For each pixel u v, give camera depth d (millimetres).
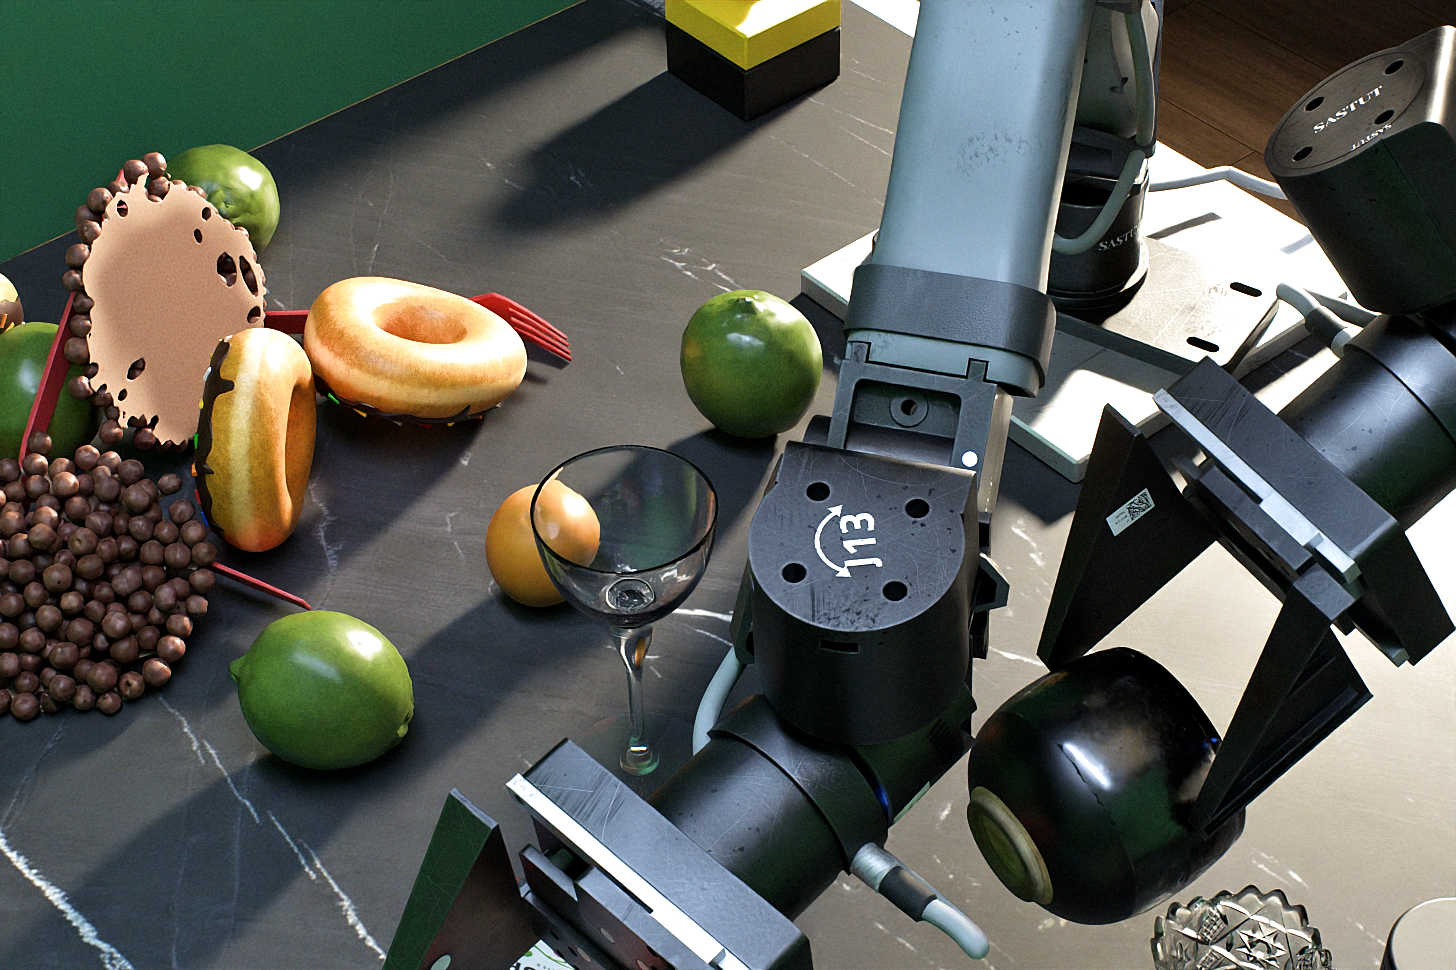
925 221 796
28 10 1200
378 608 1083
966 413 786
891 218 801
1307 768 1009
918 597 686
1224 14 2975
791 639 696
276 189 1247
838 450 719
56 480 1065
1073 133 1074
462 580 1095
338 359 1112
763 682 734
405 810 1000
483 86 1376
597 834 724
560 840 752
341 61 1344
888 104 1358
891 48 1398
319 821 997
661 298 1237
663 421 1170
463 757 1020
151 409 1119
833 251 1263
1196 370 834
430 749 1024
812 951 947
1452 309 805
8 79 1213
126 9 1237
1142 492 850
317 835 992
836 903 963
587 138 1339
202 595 1065
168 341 1127
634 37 1410
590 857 721
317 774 1015
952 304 789
